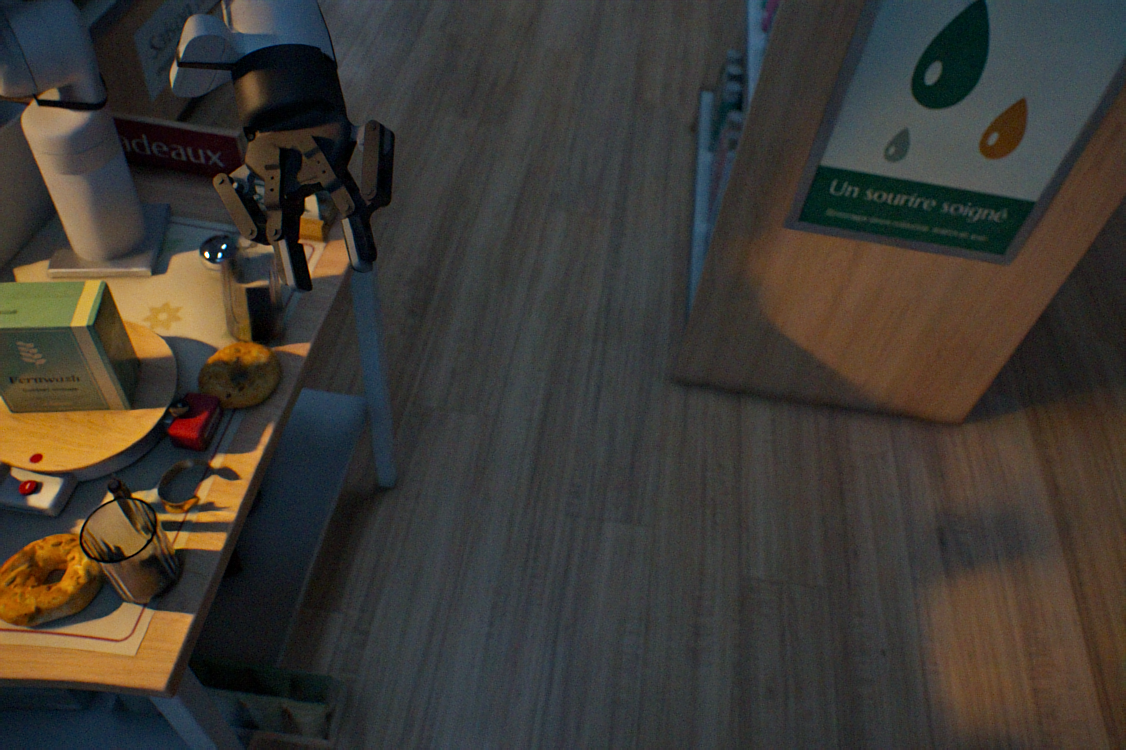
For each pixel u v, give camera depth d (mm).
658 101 2885
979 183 1597
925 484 1997
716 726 1555
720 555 1789
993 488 2021
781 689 1620
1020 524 1964
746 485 1915
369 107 2607
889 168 1584
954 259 1737
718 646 1658
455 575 1668
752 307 1875
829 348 1956
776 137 1551
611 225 2426
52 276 1047
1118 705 1695
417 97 2680
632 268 2322
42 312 800
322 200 1183
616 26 3169
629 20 3214
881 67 1437
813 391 2072
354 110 2585
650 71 3002
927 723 1617
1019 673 1714
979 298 1812
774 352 1978
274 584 1328
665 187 2582
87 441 864
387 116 2592
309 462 1481
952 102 1477
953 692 1667
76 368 838
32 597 769
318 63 637
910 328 1891
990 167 1569
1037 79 1436
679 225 2474
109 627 787
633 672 1598
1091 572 1904
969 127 1511
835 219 1679
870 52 1419
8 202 1030
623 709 1549
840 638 1709
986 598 1820
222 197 633
